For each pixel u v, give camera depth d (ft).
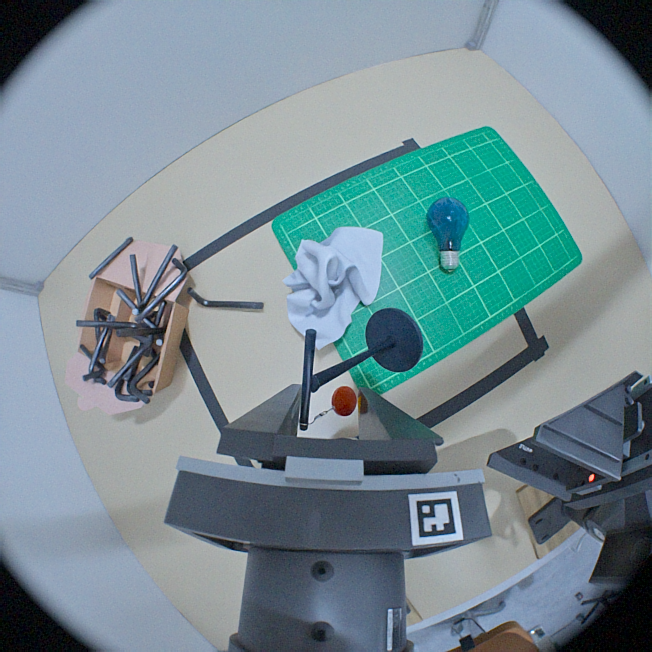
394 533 0.209
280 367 1.277
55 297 1.497
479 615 2.819
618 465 0.311
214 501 0.225
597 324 1.117
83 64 0.582
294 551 0.209
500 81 1.302
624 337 1.082
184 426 1.300
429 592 1.075
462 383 1.185
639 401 0.367
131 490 1.303
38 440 1.105
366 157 1.331
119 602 0.889
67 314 1.464
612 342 1.093
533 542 1.010
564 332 1.142
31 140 0.696
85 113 0.809
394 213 1.276
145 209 1.452
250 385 1.283
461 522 0.211
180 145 1.383
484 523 0.207
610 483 0.346
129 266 1.278
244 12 0.766
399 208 1.276
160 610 1.083
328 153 1.355
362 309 1.251
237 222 1.368
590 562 2.862
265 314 1.306
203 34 0.793
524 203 1.211
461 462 1.148
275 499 0.233
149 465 1.304
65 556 0.812
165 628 0.987
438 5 0.949
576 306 1.143
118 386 1.107
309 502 0.233
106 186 1.299
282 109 1.420
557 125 1.232
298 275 1.243
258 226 1.352
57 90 0.597
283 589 0.182
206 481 0.239
